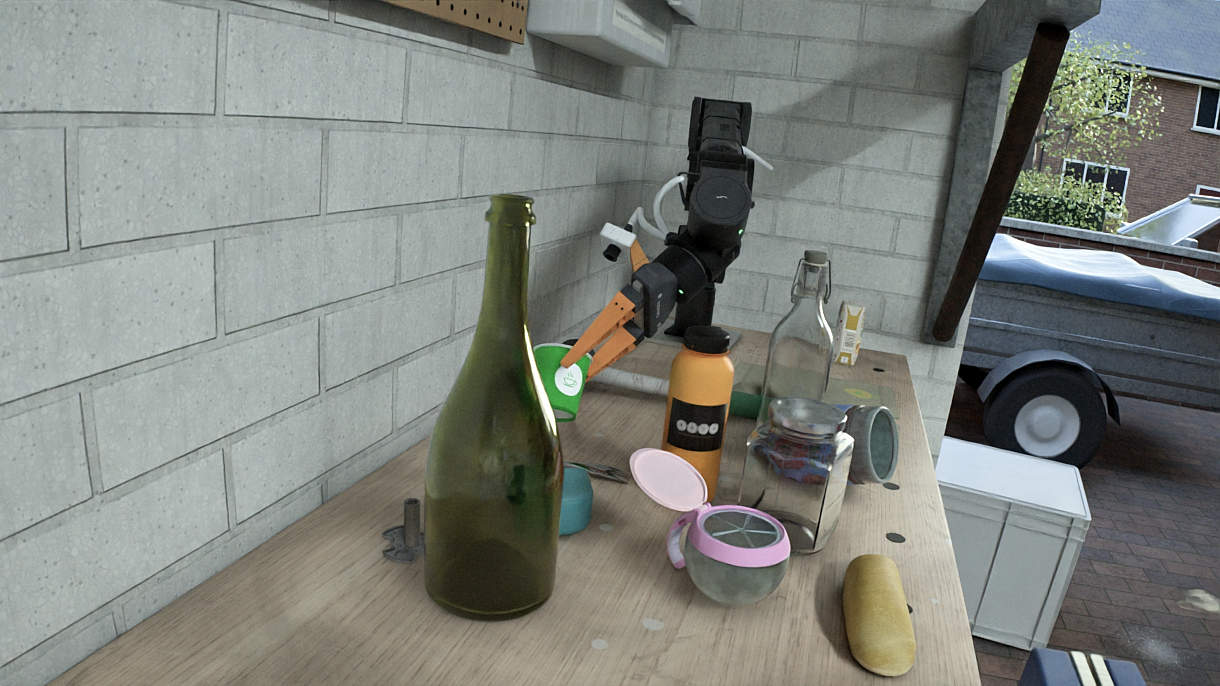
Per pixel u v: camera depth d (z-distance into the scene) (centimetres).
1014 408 299.0
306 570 53.7
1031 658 31.6
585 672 46.5
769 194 142.1
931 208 133.5
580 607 53.4
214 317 49.0
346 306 63.6
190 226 45.6
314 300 59.2
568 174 108.8
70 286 37.7
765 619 53.8
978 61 115.2
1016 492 189.3
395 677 44.0
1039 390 294.4
